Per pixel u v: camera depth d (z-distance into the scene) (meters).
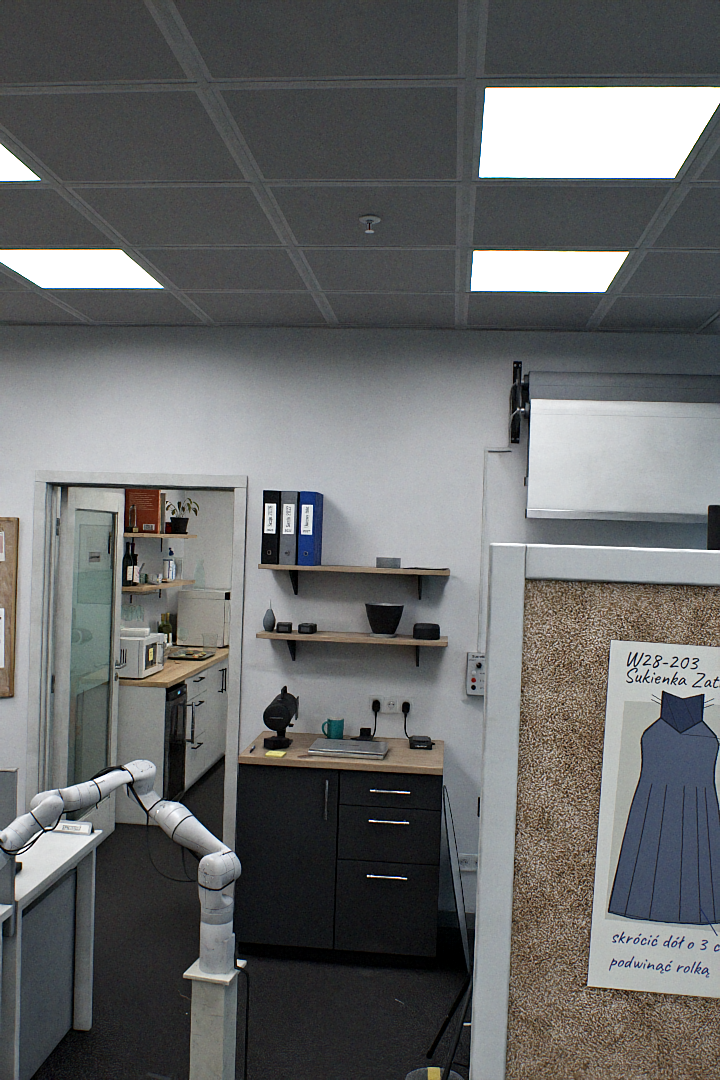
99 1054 3.315
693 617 0.797
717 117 2.201
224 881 2.674
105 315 4.481
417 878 4.026
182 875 5.118
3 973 2.841
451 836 4.186
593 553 0.801
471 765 4.542
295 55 1.991
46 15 1.857
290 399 4.625
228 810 4.645
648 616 0.800
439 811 4.017
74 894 3.450
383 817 4.040
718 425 4.123
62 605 4.875
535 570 0.806
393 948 4.037
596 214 2.890
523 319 4.284
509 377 4.521
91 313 4.447
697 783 0.796
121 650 6.022
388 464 4.579
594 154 2.449
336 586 4.604
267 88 2.145
